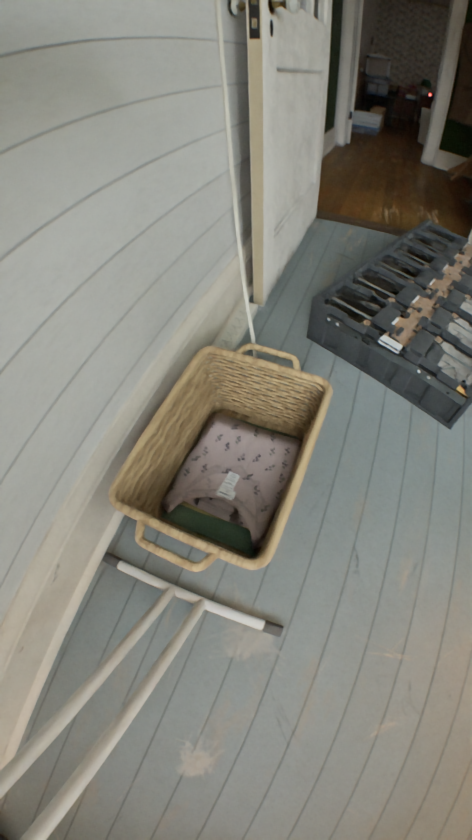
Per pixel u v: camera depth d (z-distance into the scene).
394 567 0.650
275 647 0.577
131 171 0.439
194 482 0.735
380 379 0.904
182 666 0.558
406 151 2.656
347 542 0.686
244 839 0.348
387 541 0.682
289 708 0.510
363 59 2.964
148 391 0.712
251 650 0.575
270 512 0.695
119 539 0.699
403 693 0.508
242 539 0.679
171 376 0.796
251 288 1.138
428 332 0.834
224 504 0.718
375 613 0.602
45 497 0.505
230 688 0.535
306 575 0.653
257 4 0.337
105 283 0.497
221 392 0.823
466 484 0.742
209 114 0.546
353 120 3.184
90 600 0.625
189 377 0.701
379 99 3.400
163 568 0.666
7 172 0.255
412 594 0.616
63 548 0.552
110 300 0.525
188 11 0.313
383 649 0.561
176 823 0.367
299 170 1.004
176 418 0.698
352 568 0.656
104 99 0.313
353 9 1.345
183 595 0.616
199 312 0.839
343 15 1.422
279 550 0.683
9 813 0.319
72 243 0.398
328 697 0.518
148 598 0.631
